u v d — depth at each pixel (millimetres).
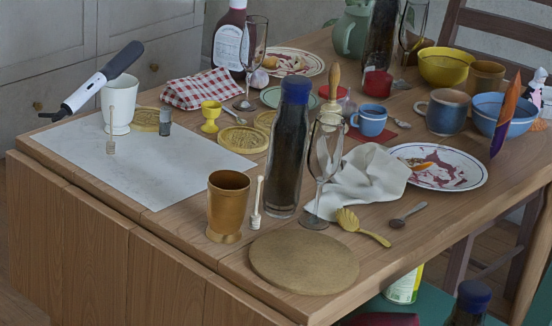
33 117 3412
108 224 1755
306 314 1466
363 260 1604
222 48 2242
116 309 1828
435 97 2059
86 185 1818
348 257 1592
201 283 1598
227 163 1890
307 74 2272
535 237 2294
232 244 1631
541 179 2089
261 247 1609
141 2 3576
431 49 2304
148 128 1994
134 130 2006
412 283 1959
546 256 2313
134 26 3602
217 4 3888
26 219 1984
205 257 1610
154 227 1693
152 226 1697
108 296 1835
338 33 2392
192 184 1809
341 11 3430
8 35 3191
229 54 2238
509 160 1948
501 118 1876
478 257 2973
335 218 1716
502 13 2978
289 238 1637
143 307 1755
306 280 1528
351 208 1755
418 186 1838
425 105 2176
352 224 1698
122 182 1806
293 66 2313
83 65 3484
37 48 3304
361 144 1989
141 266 1717
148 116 2052
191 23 3817
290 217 1718
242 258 1594
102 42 3505
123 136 1979
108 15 3471
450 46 2642
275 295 1507
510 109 1860
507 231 3115
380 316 1856
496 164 1931
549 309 1412
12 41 3213
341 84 2268
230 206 1588
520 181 1871
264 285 1528
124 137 1975
